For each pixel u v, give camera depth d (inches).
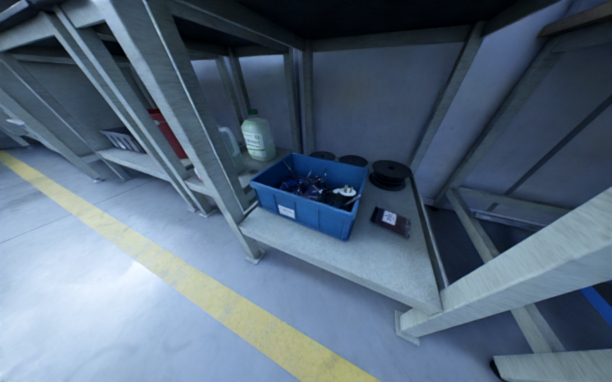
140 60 8.33
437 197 32.67
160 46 8.74
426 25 18.06
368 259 14.53
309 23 17.61
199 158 12.21
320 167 23.72
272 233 17.02
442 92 21.78
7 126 53.18
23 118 31.75
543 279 6.53
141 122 20.00
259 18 15.41
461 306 9.93
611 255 5.06
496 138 22.68
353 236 16.73
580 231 5.56
